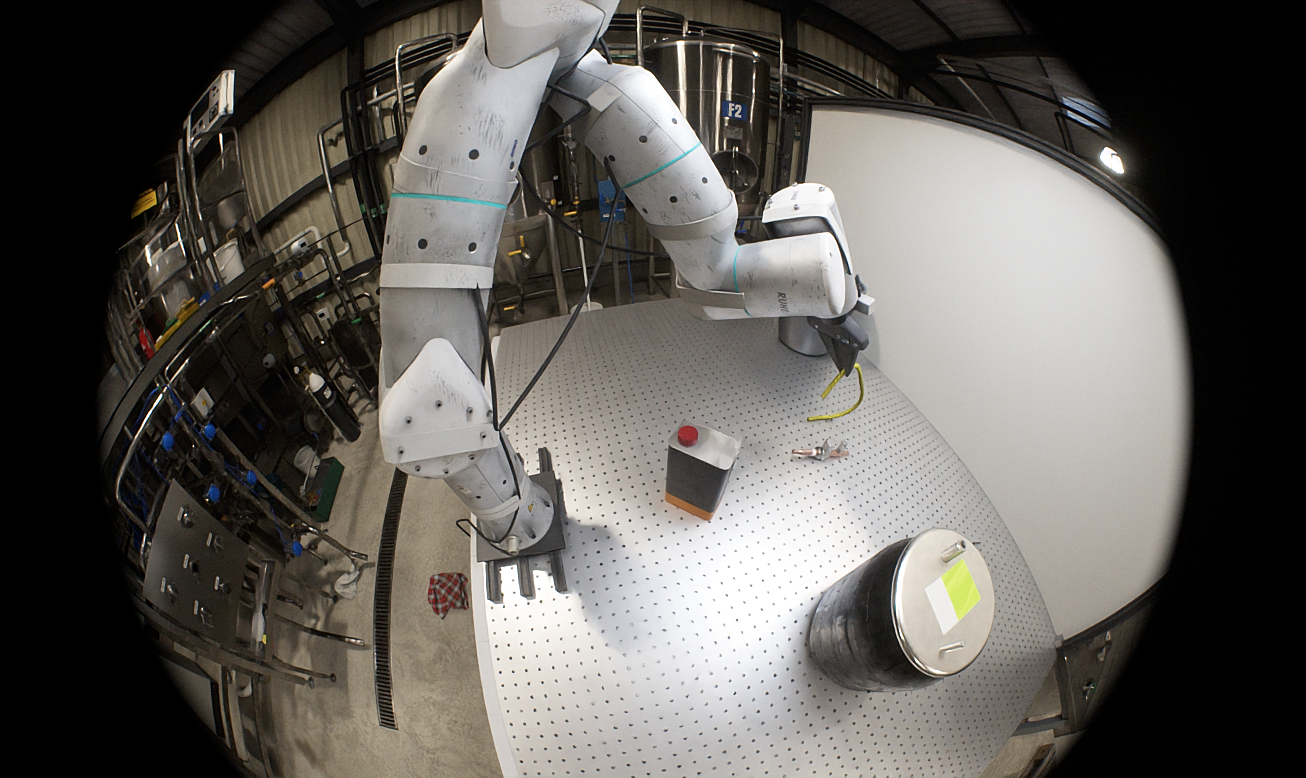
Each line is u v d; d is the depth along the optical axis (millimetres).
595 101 189
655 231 322
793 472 668
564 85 186
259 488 1057
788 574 503
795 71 1925
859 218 816
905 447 693
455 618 1114
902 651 208
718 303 381
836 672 304
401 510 1512
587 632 445
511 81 125
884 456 679
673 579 515
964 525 495
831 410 805
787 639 415
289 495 1441
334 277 1284
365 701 649
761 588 490
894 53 1421
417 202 151
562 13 89
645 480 671
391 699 718
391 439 215
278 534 1177
